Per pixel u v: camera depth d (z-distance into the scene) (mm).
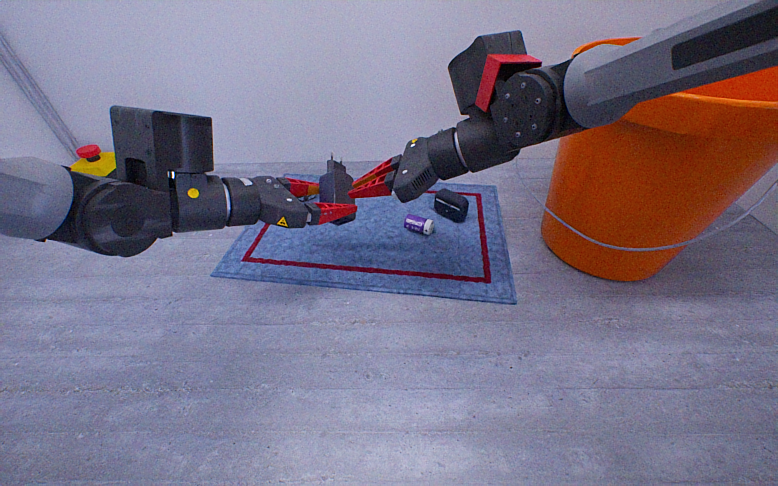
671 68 181
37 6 580
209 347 431
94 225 233
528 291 487
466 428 353
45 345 438
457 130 351
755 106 284
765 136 298
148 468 333
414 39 611
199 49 624
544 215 552
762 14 146
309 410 370
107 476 329
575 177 439
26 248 581
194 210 320
